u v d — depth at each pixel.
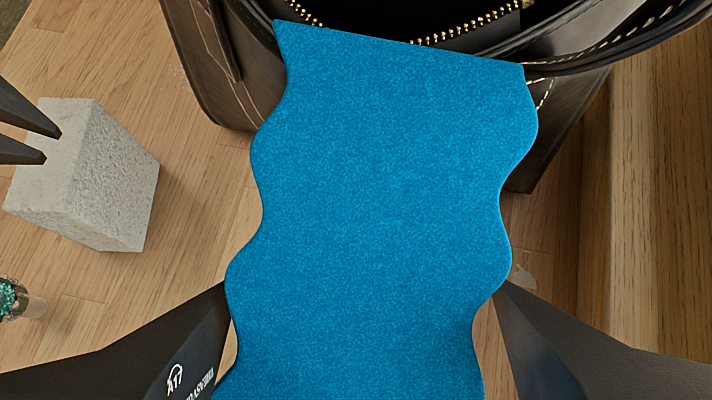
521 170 0.339
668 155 0.332
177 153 0.414
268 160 0.116
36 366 0.088
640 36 0.089
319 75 0.115
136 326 0.359
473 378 0.115
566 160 0.410
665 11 0.083
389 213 0.115
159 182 0.404
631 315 0.291
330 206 0.116
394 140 0.115
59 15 0.473
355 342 0.116
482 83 0.114
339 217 0.116
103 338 0.355
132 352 0.092
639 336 0.286
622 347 0.093
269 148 0.116
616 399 0.077
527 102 0.114
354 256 0.116
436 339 0.115
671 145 0.335
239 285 0.116
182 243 0.383
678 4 0.079
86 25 0.468
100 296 0.367
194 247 0.382
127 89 0.439
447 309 0.115
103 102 0.434
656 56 0.364
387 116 0.115
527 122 0.114
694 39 0.370
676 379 0.081
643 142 0.336
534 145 0.295
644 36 0.088
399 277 0.115
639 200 0.320
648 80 0.356
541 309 0.111
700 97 0.350
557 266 0.375
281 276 0.116
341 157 0.115
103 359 0.090
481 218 0.115
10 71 0.448
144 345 0.095
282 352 0.116
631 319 0.290
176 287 0.370
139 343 0.096
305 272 0.116
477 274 0.115
